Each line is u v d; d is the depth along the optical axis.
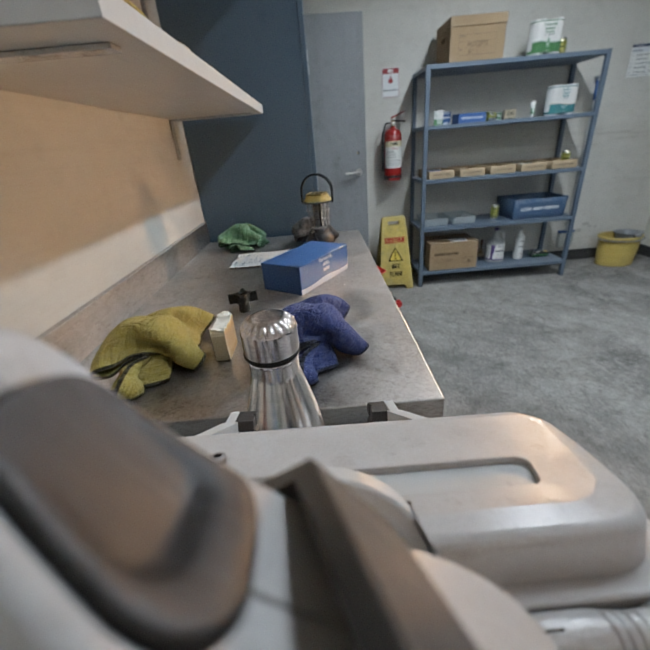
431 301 2.934
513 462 0.124
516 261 3.227
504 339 2.315
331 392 0.514
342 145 2.759
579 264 3.427
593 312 2.547
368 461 0.126
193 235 1.269
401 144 2.961
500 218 3.128
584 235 3.477
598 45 2.813
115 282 0.805
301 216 1.452
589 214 3.390
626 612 0.082
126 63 0.458
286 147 1.340
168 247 1.074
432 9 2.682
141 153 0.976
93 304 0.699
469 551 0.089
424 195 2.879
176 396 0.535
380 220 3.351
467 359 2.145
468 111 2.983
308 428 0.155
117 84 0.577
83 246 0.708
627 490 0.104
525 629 0.051
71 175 0.691
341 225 3.022
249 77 1.241
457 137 3.066
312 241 1.037
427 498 0.104
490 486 0.112
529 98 2.956
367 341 0.637
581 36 2.784
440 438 0.139
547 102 2.758
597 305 2.638
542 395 1.807
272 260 0.893
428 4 2.668
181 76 0.560
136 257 0.904
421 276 3.180
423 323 2.601
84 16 0.308
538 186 3.264
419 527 0.097
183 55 0.499
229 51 1.207
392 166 2.992
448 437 0.139
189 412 0.499
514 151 3.129
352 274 0.965
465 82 2.892
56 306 0.625
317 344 0.556
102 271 0.762
